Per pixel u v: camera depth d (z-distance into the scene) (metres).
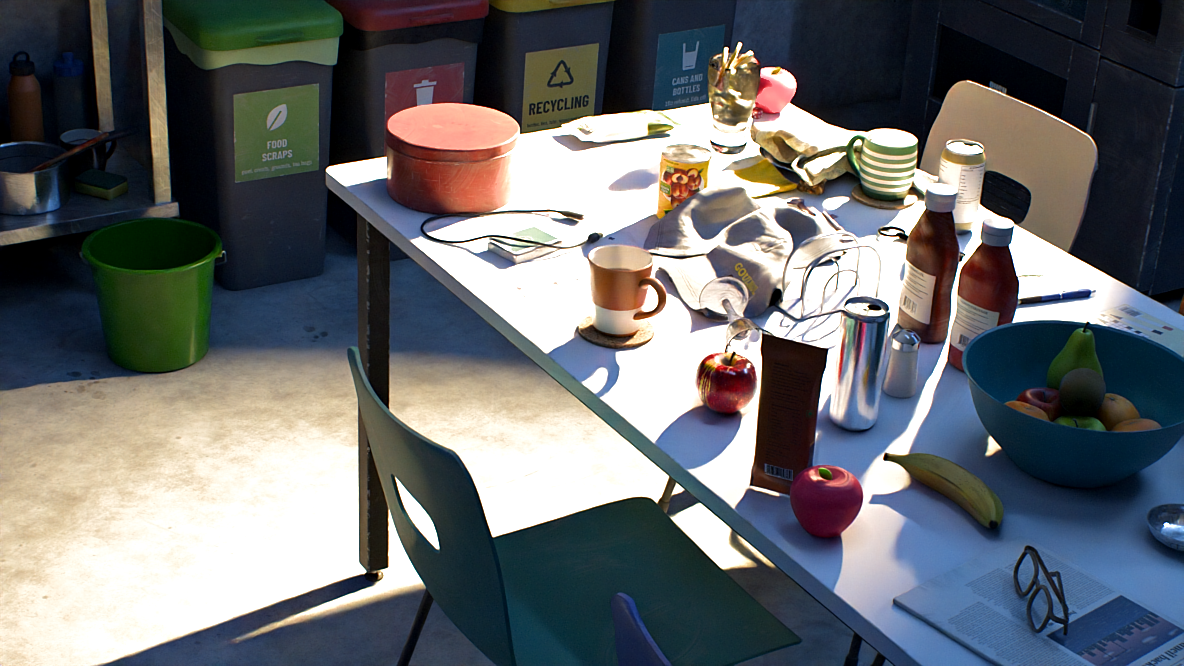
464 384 4.008
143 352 3.957
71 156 4.141
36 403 3.855
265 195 4.267
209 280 3.973
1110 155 4.390
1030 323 2.420
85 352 4.053
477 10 4.308
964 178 2.894
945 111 3.416
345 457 3.727
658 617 2.542
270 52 4.108
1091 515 2.242
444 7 4.266
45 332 4.124
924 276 2.575
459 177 2.887
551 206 2.963
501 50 4.460
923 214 2.565
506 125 2.964
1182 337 2.655
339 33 4.165
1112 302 2.755
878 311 2.337
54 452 3.692
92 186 4.154
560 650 2.475
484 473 3.699
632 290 2.534
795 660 3.217
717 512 2.248
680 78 4.706
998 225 2.452
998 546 2.174
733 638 2.494
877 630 2.023
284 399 3.916
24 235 4.013
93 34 4.293
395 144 2.904
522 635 2.498
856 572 2.114
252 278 4.346
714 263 2.775
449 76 4.369
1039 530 2.208
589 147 3.189
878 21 5.536
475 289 2.695
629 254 2.589
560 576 2.621
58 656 3.133
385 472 2.422
